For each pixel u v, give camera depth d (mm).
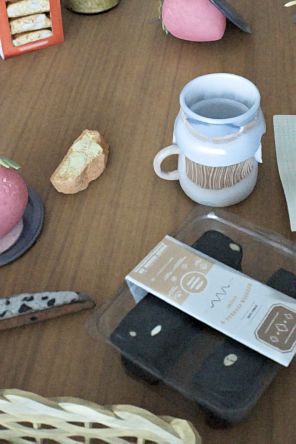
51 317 529
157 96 759
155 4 920
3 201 564
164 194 640
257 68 798
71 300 527
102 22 886
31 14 813
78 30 871
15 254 576
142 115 734
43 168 670
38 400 394
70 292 534
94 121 727
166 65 806
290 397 472
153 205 629
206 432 452
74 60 818
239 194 617
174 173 633
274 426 454
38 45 835
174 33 826
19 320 520
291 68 797
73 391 479
